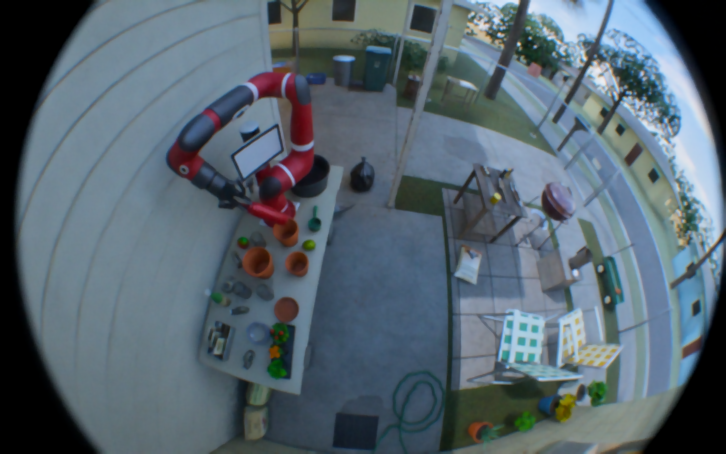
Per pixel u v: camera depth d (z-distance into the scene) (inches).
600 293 78.19
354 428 47.01
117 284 13.40
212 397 30.87
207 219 34.54
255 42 32.61
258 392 43.25
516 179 116.53
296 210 48.81
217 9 17.15
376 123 126.39
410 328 66.69
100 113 7.51
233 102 19.77
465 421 48.86
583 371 54.17
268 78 24.15
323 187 51.29
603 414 21.22
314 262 43.04
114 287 12.80
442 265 80.29
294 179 36.90
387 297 71.79
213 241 36.98
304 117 29.78
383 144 115.13
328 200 51.63
